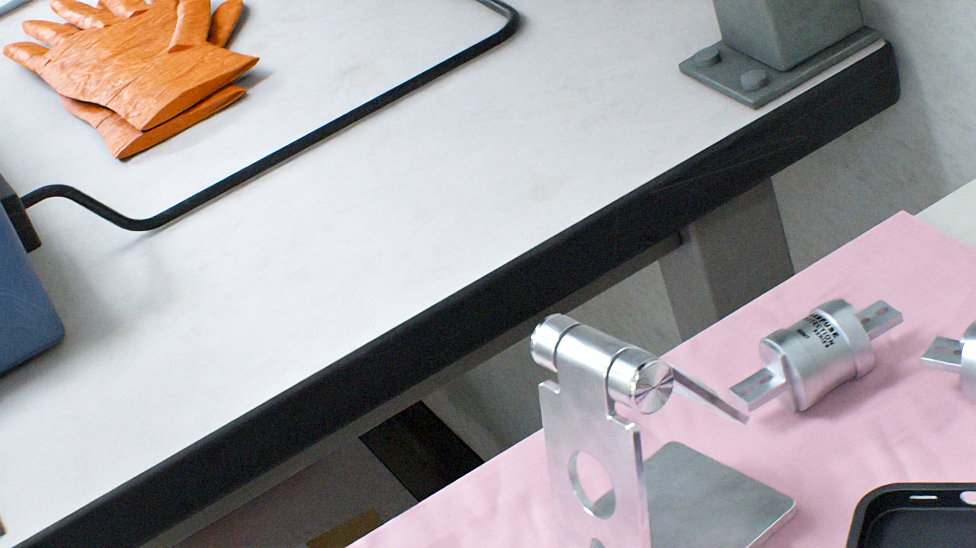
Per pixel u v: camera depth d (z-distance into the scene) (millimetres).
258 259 875
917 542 600
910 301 705
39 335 842
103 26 1109
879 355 685
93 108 1047
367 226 870
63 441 800
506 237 827
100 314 877
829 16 859
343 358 789
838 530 618
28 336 840
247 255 881
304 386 784
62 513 757
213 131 998
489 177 874
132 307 874
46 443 802
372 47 1024
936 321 691
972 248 720
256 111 1002
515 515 672
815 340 659
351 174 915
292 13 1093
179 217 931
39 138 1056
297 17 1086
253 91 1023
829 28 861
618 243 832
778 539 623
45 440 804
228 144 980
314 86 1006
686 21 941
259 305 842
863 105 870
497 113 922
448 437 2109
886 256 732
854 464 642
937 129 884
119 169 994
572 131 886
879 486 629
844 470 641
